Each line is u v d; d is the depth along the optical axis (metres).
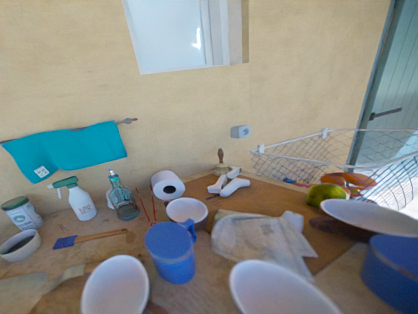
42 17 0.397
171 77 0.535
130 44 0.470
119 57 0.473
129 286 0.254
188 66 0.686
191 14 0.631
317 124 0.822
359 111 0.886
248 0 0.526
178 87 0.552
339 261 0.242
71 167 0.457
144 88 0.521
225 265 0.267
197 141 0.647
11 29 0.389
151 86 0.526
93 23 0.430
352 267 0.231
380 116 0.912
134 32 0.589
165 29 0.622
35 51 0.415
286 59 0.640
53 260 0.346
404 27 0.733
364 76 0.805
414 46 0.797
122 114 0.528
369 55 0.766
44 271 0.318
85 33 0.432
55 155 0.454
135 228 0.403
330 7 0.620
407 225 0.245
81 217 0.471
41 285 0.289
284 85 0.680
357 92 0.829
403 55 0.796
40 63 0.425
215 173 0.640
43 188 0.534
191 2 0.617
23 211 0.452
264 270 0.219
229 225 0.346
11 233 0.482
